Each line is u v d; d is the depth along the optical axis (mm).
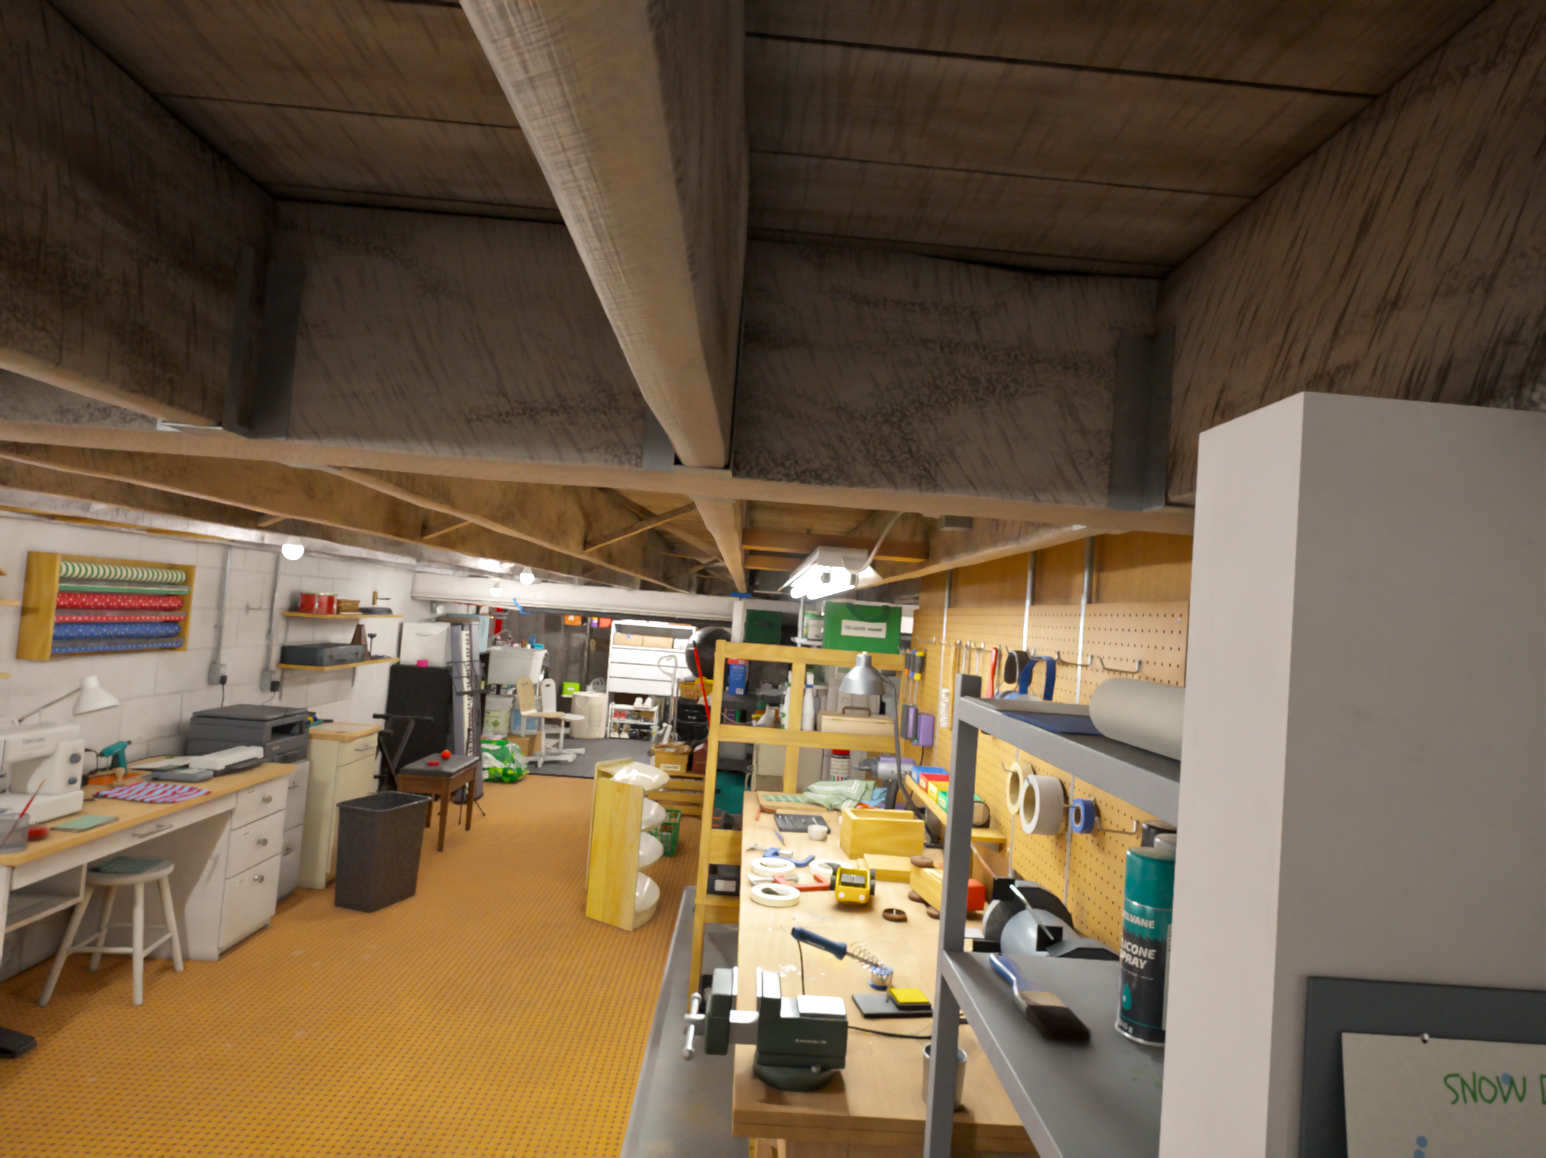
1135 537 1568
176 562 4128
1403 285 534
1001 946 1535
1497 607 430
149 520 2696
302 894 4471
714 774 3501
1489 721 427
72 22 601
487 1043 3129
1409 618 428
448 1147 2527
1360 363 567
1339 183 602
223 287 776
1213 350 753
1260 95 581
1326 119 602
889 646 3596
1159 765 668
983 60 569
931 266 866
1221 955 464
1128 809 1450
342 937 3967
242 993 3363
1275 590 441
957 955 1174
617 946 4108
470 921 4280
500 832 5929
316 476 1874
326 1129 2567
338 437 837
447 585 7031
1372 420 431
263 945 3816
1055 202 746
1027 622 2053
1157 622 1399
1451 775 426
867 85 603
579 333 850
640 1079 2967
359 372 840
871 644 3595
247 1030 3092
